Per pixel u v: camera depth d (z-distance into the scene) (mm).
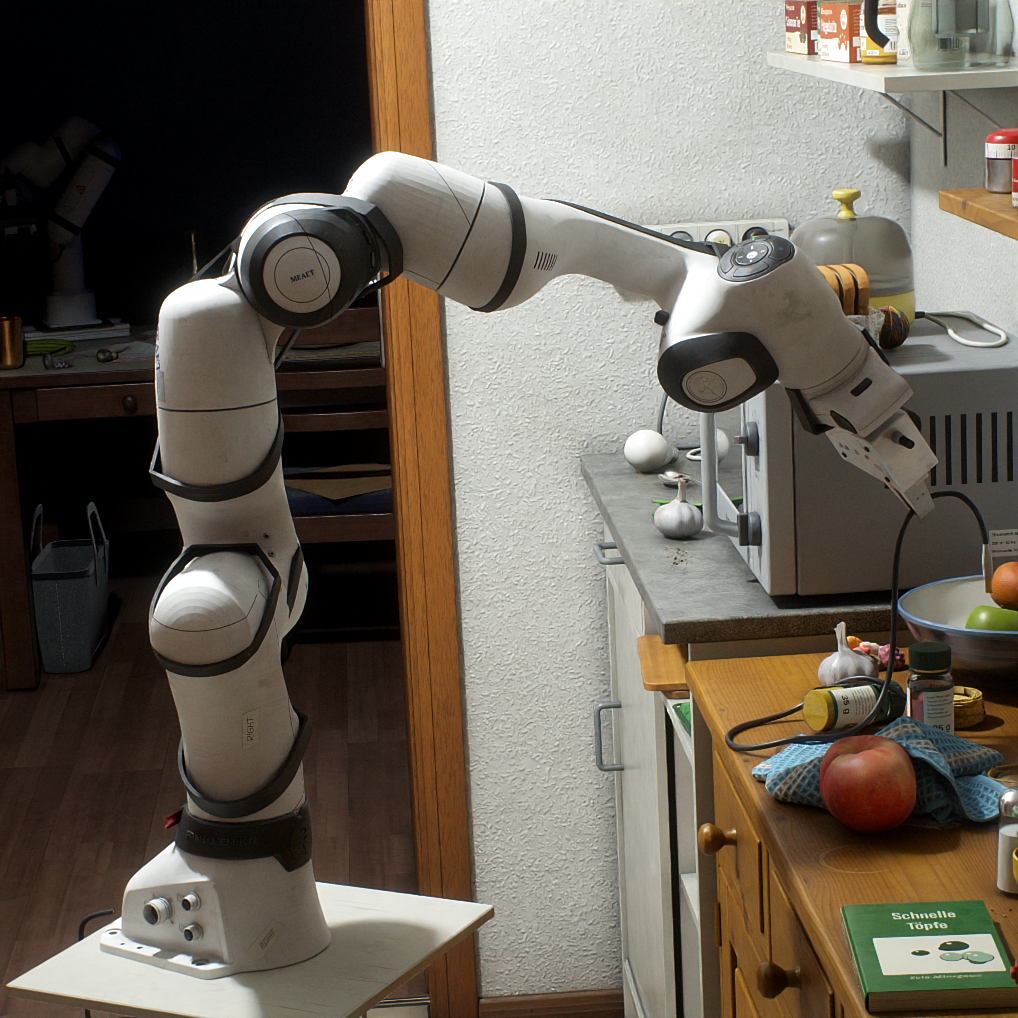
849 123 3805
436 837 3968
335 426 5740
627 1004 4015
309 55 7376
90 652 6279
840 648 2694
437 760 3943
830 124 3804
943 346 3017
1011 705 2644
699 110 3788
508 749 3963
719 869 2872
